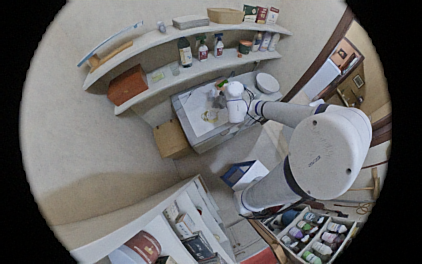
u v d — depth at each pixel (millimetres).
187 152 1503
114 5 177
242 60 743
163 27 361
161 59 688
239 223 1142
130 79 517
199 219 414
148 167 803
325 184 67
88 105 348
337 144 58
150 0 266
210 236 369
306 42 500
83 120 295
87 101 343
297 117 270
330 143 68
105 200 248
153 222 172
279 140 1753
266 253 435
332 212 405
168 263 101
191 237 336
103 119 464
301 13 332
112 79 543
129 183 470
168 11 381
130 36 407
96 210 176
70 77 208
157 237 154
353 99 951
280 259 308
